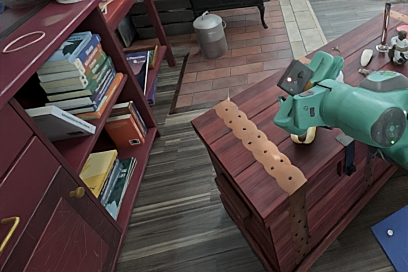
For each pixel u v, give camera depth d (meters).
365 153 0.944
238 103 0.913
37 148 0.714
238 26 2.333
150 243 1.058
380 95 0.517
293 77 0.591
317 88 0.578
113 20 1.248
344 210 1.016
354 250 1.027
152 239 1.069
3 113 0.639
